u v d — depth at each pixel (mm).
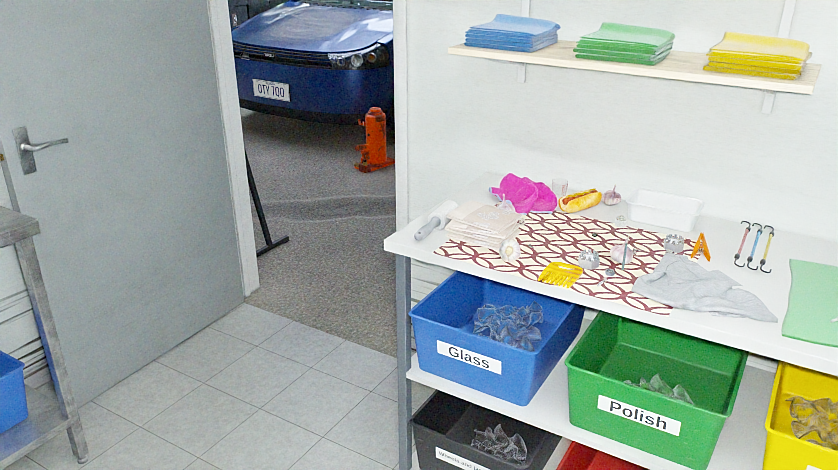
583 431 1795
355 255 3736
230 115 2988
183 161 2753
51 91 2206
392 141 5626
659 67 1642
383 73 5191
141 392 2657
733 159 1891
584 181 2144
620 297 1555
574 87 2051
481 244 1790
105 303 2562
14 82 2096
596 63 1688
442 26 2203
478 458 2017
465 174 2362
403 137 2424
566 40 1994
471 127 2283
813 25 1682
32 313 2597
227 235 3068
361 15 5675
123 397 2629
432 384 1984
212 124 2849
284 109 5430
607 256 1743
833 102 1719
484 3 2101
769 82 1507
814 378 1891
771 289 1594
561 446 2297
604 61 1707
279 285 3429
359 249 3803
